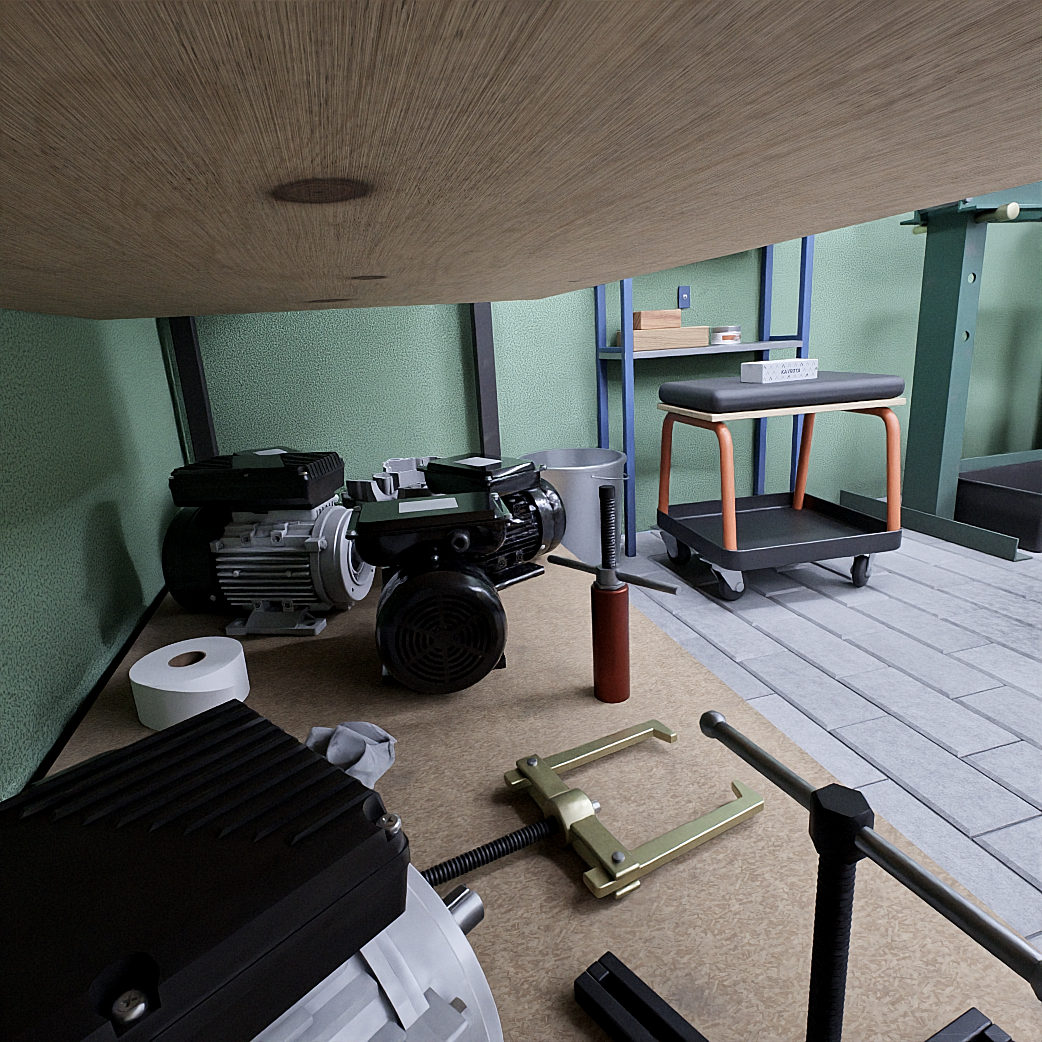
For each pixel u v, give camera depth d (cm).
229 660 66.7
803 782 23.6
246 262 40.5
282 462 83.7
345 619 87.1
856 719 86.4
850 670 98.1
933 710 86.9
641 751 56.2
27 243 29.9
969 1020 32.0
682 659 71.3
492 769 55.0
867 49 13.8
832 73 15.1
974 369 187.4
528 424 156.0
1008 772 74.5
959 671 96.0
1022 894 59.0
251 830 19.5
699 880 42.7
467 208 28.0
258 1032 17.4
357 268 47.1
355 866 19.1
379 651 63.1
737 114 17.6
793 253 164.0
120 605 88.4
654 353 142.3
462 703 65.3
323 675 72.6
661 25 12.2
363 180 22.2
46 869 18.5
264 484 80.2
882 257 171.0
